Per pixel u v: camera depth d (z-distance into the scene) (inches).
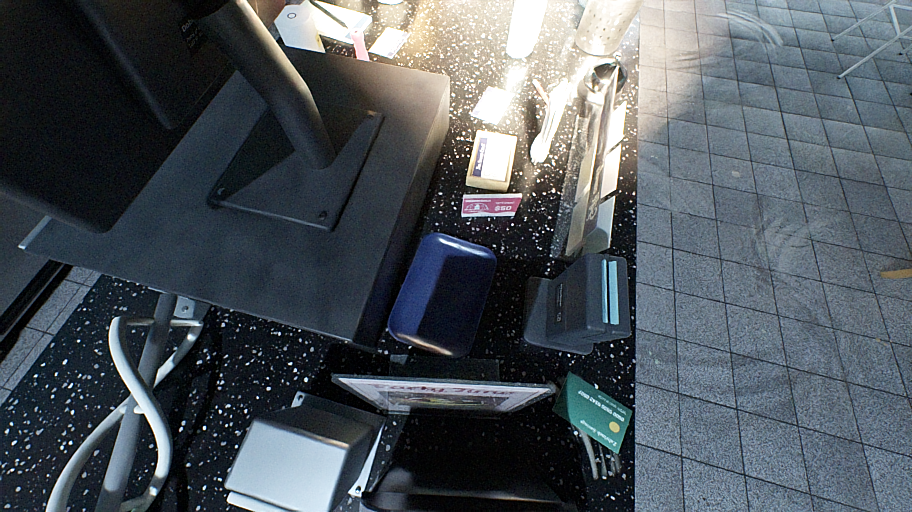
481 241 17.72
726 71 68.29
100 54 7.28
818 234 52.23
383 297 14.57
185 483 13.12
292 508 9.68
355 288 12.36
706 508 37.34
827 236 52.09
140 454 13.53
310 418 12.24
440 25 25.66
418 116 16.11
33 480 13.16
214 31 8.49
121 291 16.45
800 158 58.68
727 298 47.72
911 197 55.24
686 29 74.15
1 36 5.50
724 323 46.19
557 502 8.99
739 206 54.39
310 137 12.29
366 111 15.65
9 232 40.35
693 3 78.31
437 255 17.23
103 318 15.87
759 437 40.33
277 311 11.98
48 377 14.76
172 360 14.60
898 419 41.28
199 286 12.37
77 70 6.94
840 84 66.68
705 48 71.38
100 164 8.55
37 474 13.25
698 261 50.17
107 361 15.05
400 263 16.39
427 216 18.36
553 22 25.88
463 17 26.10
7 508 12.79
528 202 18.79
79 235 13.25
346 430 11.97
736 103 64.40
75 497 12.93
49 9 5.99
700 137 60.69
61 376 14.78
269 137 14.93
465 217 18.35
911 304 47.50
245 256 12.90
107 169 8.85
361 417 13.98
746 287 48.44
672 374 43.32
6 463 13.40
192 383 14.67
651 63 69.30
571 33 25.30
